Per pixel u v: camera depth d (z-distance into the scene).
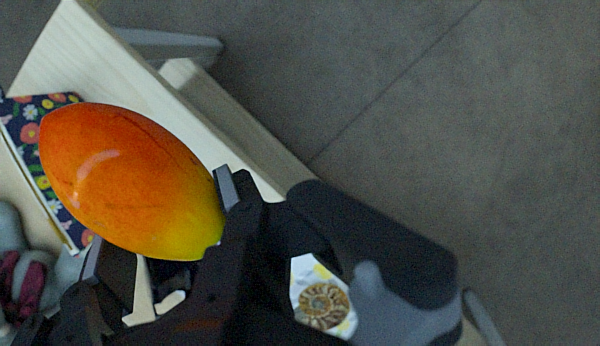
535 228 1.389
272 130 1.258
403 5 1.120
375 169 1.304
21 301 0.425
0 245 0.460
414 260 0.071
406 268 0.072
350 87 1.211
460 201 1.346
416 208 1.354
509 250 1.421
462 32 1.145
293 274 0.513
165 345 0.075
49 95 0.372
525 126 1.249
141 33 0.597
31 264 0.440
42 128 0.107
